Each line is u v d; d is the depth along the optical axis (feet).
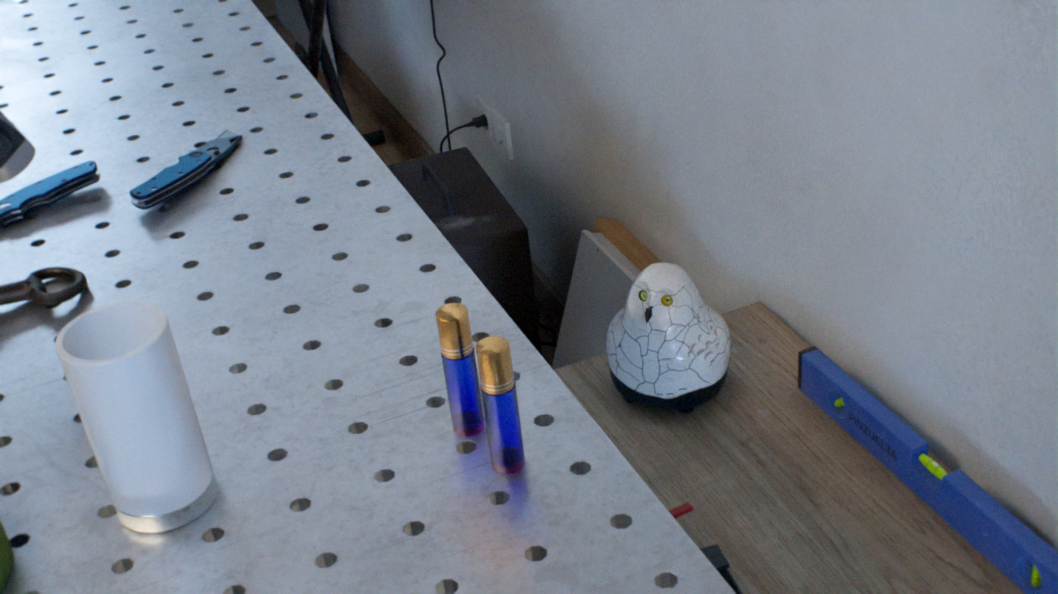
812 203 4.990
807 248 5.128
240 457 2.639
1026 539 3.986
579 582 2.270
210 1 4.890
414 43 9.452
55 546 2.468
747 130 5.288
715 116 5.507
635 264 6.538
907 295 4.580
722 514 4.446
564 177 7.417
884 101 4.359
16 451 2.722
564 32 6.767
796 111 4.895
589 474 2.501
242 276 3.223
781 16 4.791
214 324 3.055
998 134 3.876
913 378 4.703
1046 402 4.043
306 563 2.370
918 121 4.219
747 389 4.997
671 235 6.293
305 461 2.611
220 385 2.851
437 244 3.265
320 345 2.964
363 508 2.480
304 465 2.601
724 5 5.154
